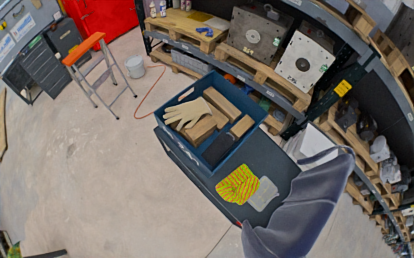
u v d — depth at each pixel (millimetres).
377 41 473
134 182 1422
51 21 1215
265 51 1111
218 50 1281
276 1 1001
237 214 731
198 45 1477
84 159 1466
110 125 1649
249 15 928
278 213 633
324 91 1398
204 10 1572
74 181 1354
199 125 787
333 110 1073
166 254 1162
